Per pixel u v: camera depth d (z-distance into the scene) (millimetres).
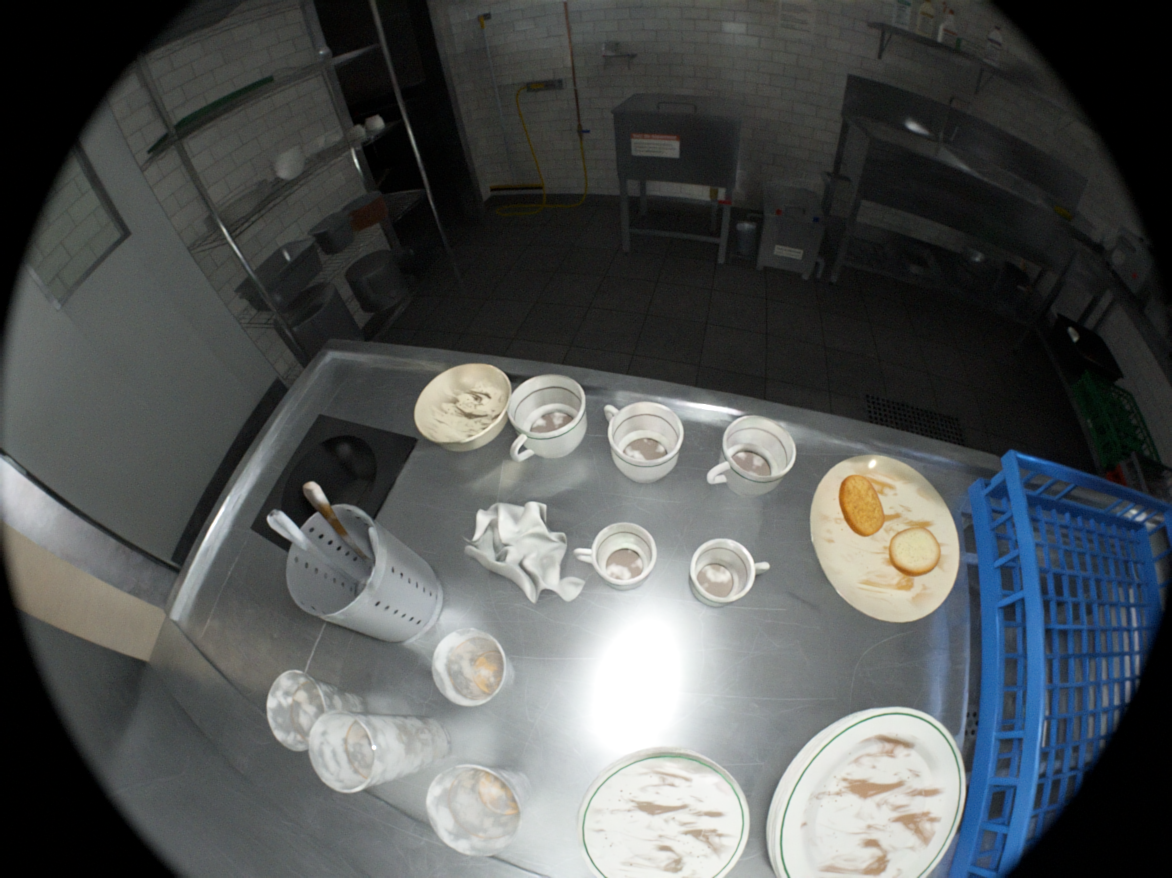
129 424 793
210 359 1083
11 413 368
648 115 1569
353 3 2560
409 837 267
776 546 420
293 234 1443
